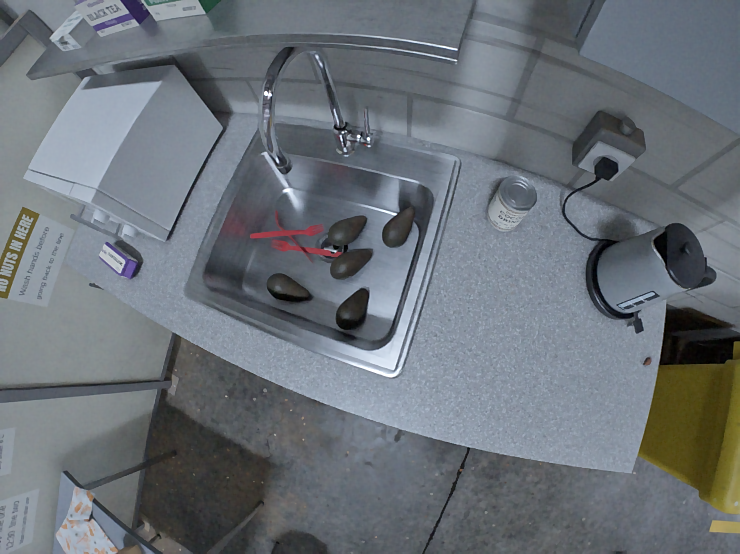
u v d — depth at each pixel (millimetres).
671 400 785
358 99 620
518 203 521
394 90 563
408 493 1289
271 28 270
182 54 552
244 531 1279
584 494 1173
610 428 498
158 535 1269
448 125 614
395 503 1280
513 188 531
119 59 331
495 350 569
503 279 600
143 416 1306
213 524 1295
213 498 1337
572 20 121
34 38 433
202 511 1318
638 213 597
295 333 609
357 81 563
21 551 561
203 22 296
